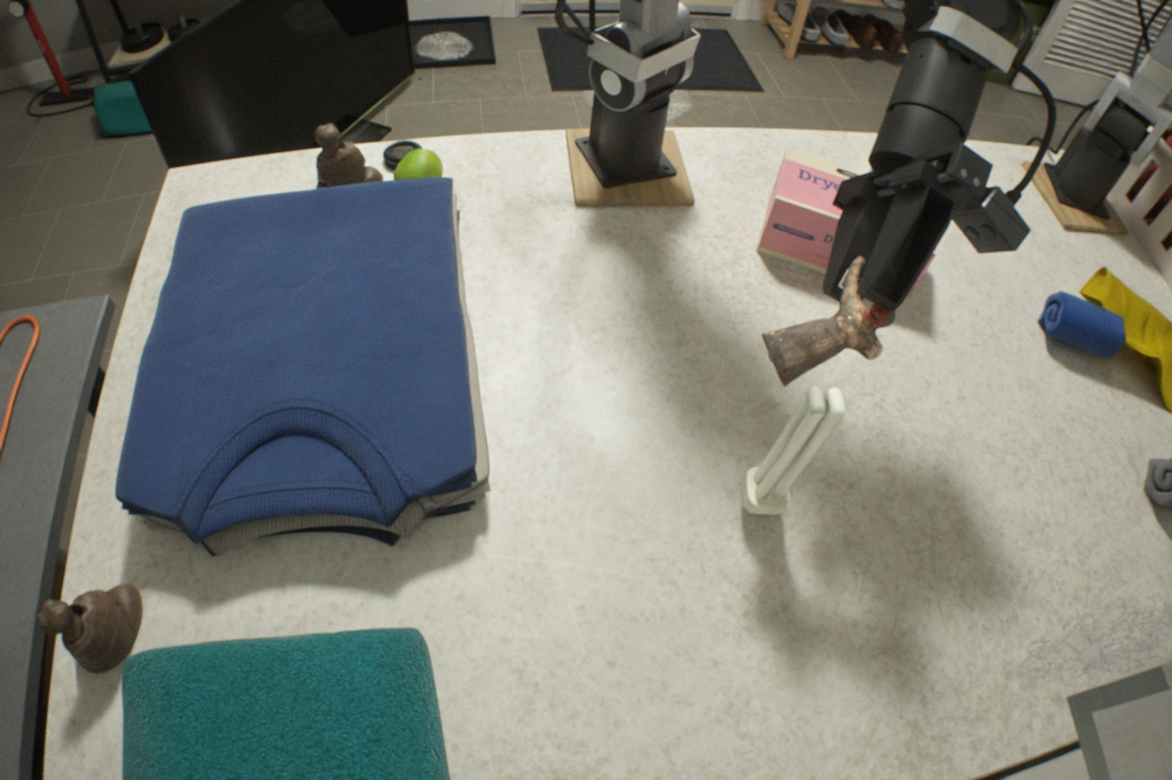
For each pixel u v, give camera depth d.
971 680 0.477
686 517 0.543
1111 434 0.606
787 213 0.647
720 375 0.616
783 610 0.505
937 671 0.481
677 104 2.173
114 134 1.998
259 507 0.475
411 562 0.513
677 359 0.623
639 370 0.615
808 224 0.648
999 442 0.594
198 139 1.451
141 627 0.470
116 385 0.581
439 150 0.765
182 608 0.481
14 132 2.060
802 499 0.555
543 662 0.479
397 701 0.417
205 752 0.385
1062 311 0.625
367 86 1.948
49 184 1.897
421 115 2.079
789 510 0.550
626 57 0.593
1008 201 0.401
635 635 0.492
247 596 0.490
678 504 0.549
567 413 0.588
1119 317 0.622
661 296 0.661
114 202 1.847
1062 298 0.632
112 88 1.950
